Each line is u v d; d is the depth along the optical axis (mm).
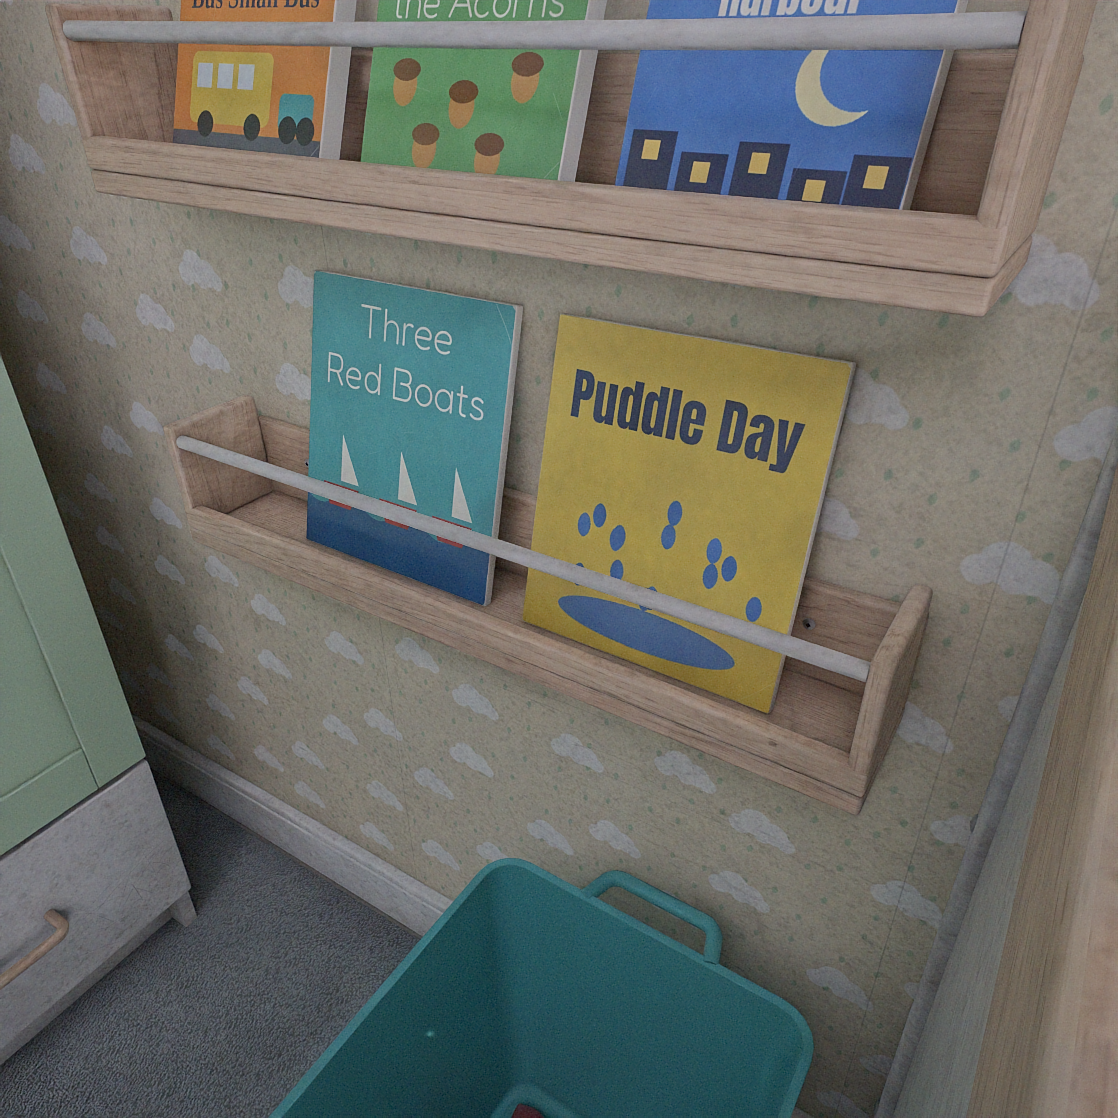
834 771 514
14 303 992
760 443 534
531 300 606
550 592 644
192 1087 979
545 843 903
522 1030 899
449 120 512
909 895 664
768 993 685
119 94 633
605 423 588
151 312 858
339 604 911
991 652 538
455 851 1013
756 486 541
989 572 516
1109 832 123
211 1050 1013
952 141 418
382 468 705
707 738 559
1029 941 143
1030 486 482
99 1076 992
